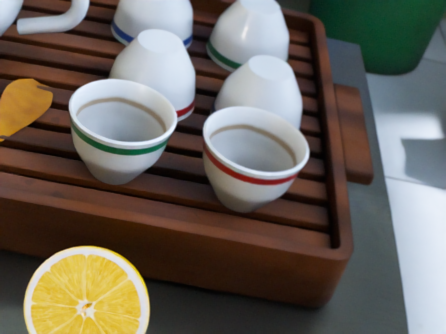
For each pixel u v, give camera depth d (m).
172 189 0.509
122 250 0.490
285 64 0.541
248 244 0.471
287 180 0.468
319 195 0.517
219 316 0.490
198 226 0.475
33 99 0.556
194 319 0.487
